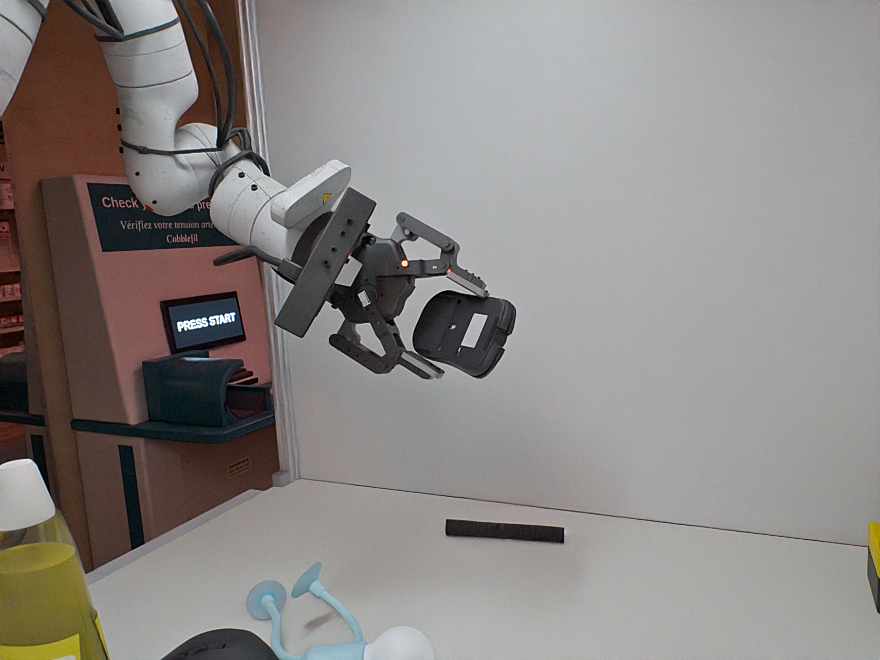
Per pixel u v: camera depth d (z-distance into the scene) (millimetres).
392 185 853
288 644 575
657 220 723
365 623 600
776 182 670
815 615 570
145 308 2037
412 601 632
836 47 632
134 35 560
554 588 639
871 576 598
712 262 706
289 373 964
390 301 602
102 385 1970
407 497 889
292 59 890
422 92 818
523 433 826
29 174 1942
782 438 701
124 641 595
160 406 1961
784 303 682
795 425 694
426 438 886
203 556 753
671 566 667
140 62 576
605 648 543
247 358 2383
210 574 709
